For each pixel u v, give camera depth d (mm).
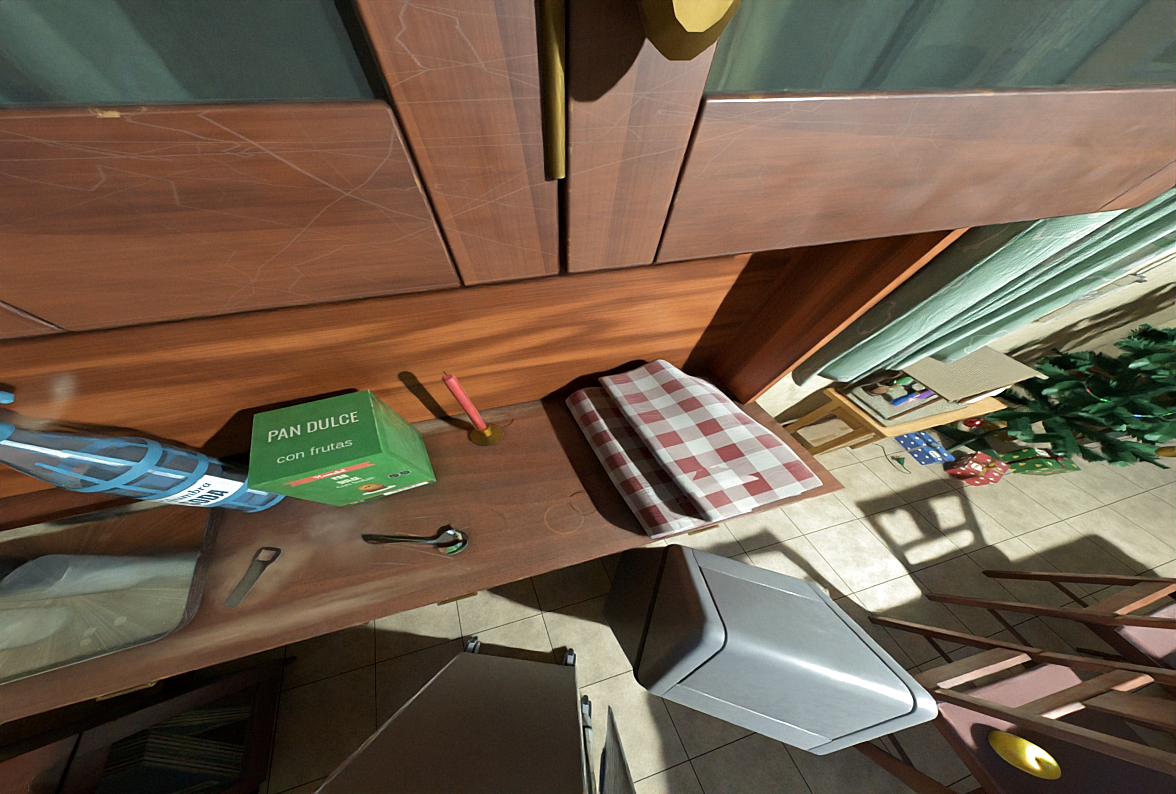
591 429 529
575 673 893
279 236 106
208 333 324
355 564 439
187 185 89
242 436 503
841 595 1162
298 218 103
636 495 448
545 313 418
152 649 377
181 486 367
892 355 507
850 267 377
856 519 1345
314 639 1061
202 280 113
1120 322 1371
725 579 561
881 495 1416
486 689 743
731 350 612
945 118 126
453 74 82
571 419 607
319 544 455
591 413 538
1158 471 1512
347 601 410
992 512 1371
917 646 1067
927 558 1247
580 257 144
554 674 879
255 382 403
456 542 455
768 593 544
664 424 474
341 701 964
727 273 434
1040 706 557
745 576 589
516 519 482
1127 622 743
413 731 554
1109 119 146
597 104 95
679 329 532
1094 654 1029
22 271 98
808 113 112
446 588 421
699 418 469
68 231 92
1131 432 1217
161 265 106
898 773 720
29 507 485
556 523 478
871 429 1028
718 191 131
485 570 436
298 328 345
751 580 579
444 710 632
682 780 870
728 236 154
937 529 1321
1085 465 1528
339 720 937
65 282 103
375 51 76
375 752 491
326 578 427
